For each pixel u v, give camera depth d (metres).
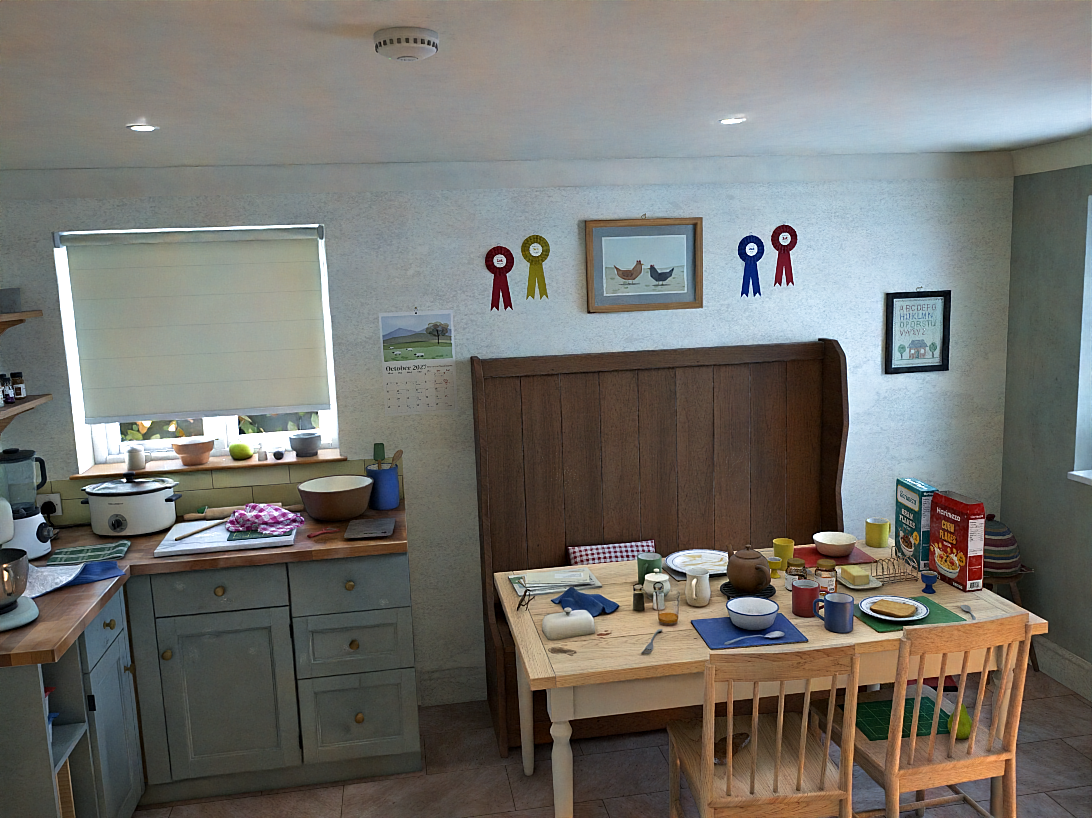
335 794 3.265
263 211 3.520
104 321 3.531
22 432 3.491
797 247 3.898
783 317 3.933
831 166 3.847
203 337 3.599
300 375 3.680
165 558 3.075
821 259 3.924
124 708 2.982
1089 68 2.163
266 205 3.518
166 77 1.890
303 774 3.322
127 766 2.994
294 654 3.212
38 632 2.460
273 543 3.152
